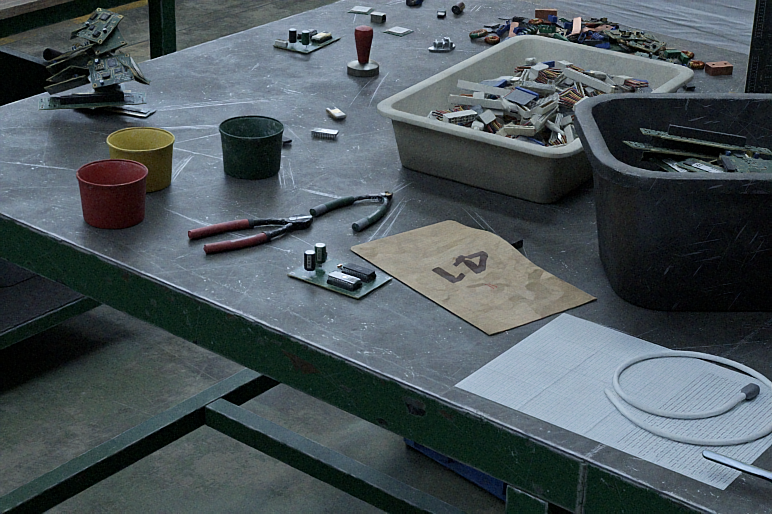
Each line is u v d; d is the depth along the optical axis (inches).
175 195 80.95
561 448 60.23
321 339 67.52
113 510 116.79
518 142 79.48
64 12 122.20
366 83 97.14
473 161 81.99
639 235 68.84
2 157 84.95
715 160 72.29
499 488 119.48
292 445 106.77
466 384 64.36
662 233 68.42
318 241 76.39
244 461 123.11
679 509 57.55
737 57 103.49
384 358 66.17
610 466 59.18
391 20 108.96
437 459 122.87
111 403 130.44
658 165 72.76
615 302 71.34
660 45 102.48
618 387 63.97
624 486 58.84
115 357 137.37
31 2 118.99
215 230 76.60
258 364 69.76
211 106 92.82
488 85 89.13
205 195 81.05
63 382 133.31
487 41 104.71
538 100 86.14
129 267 73.37
